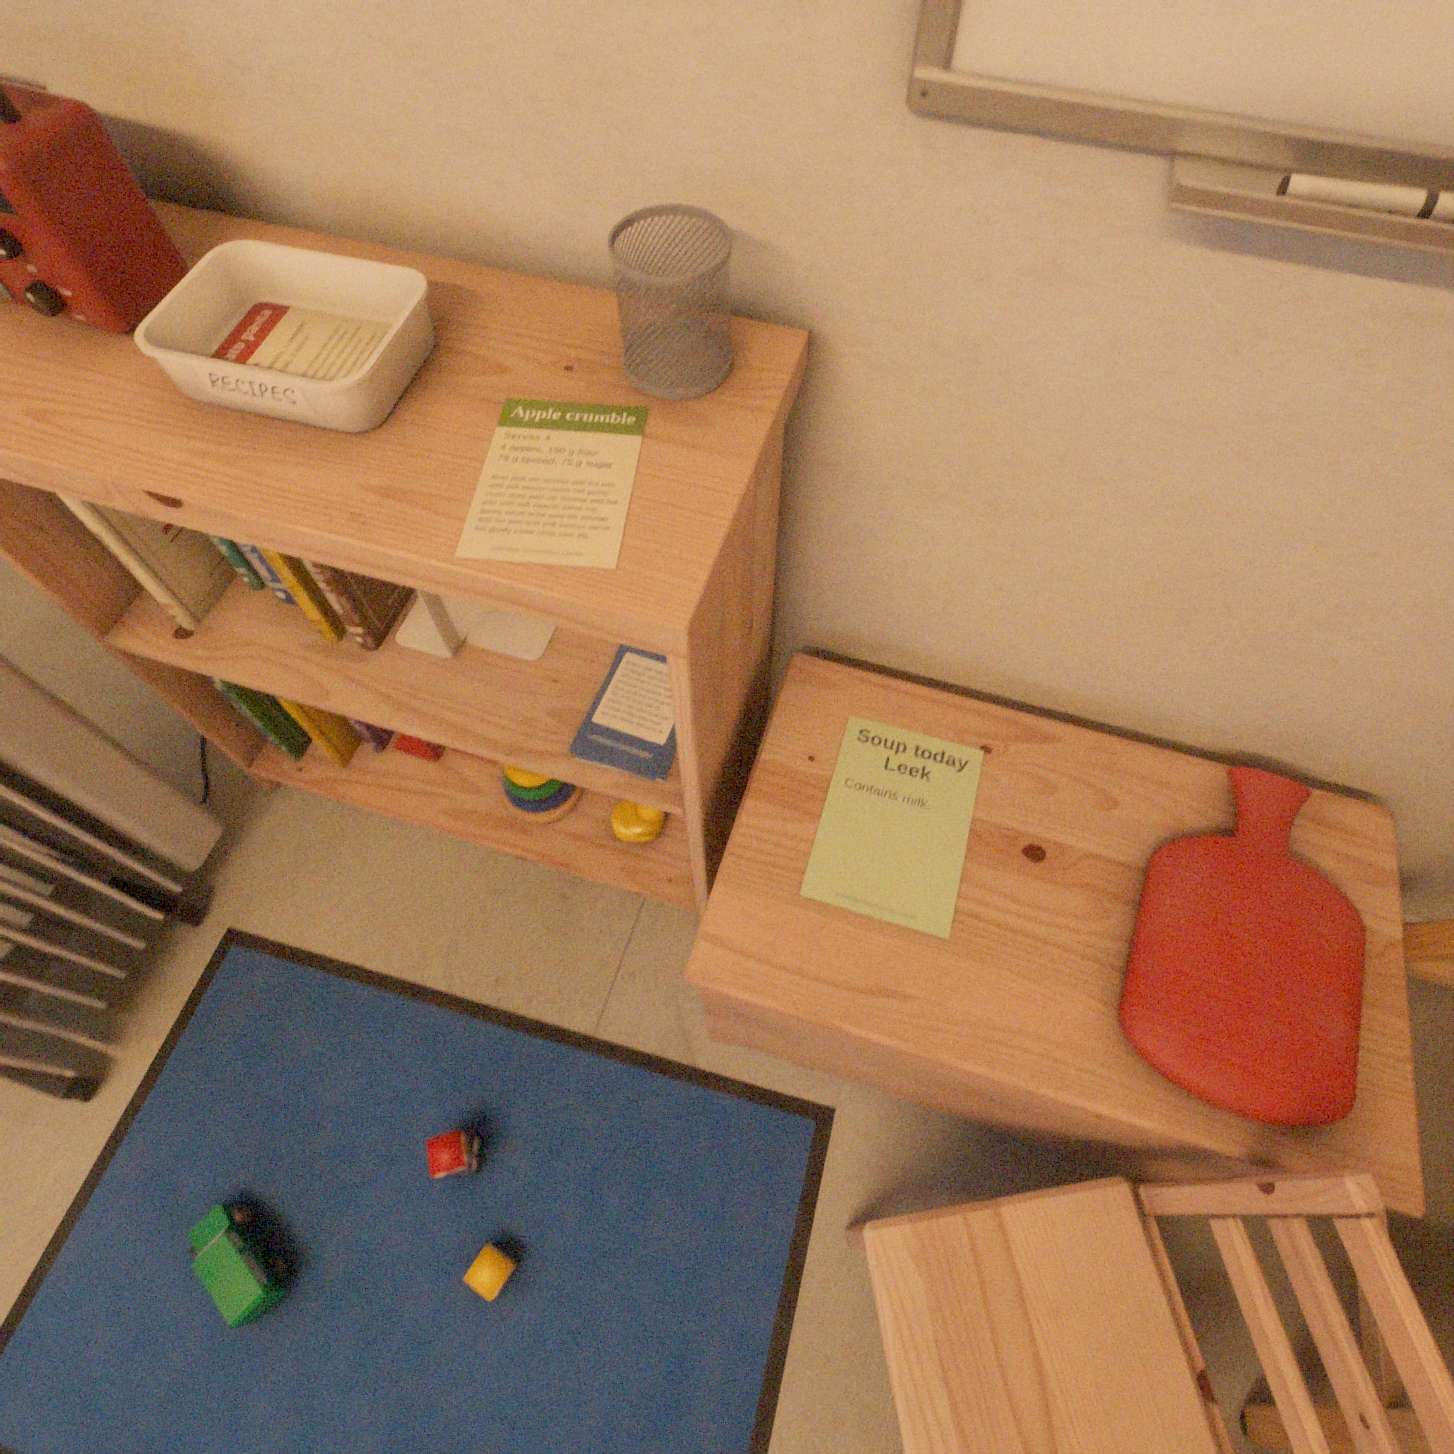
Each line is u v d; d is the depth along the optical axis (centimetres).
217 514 59.0
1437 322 55.3
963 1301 79.5
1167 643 87.8
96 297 63.2
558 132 62.4
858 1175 110.2
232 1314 96.4
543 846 123.0
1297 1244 65.7
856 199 60.0
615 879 120.6
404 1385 99.2
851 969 82.0
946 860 87.1
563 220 68.3
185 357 58.2
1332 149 47.9
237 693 113.0
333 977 122.0
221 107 69.1
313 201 74.0
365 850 131.9
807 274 65.9
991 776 92.0
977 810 90.0
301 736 128.4
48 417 62.4
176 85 68.7
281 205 75.4
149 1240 106.3
